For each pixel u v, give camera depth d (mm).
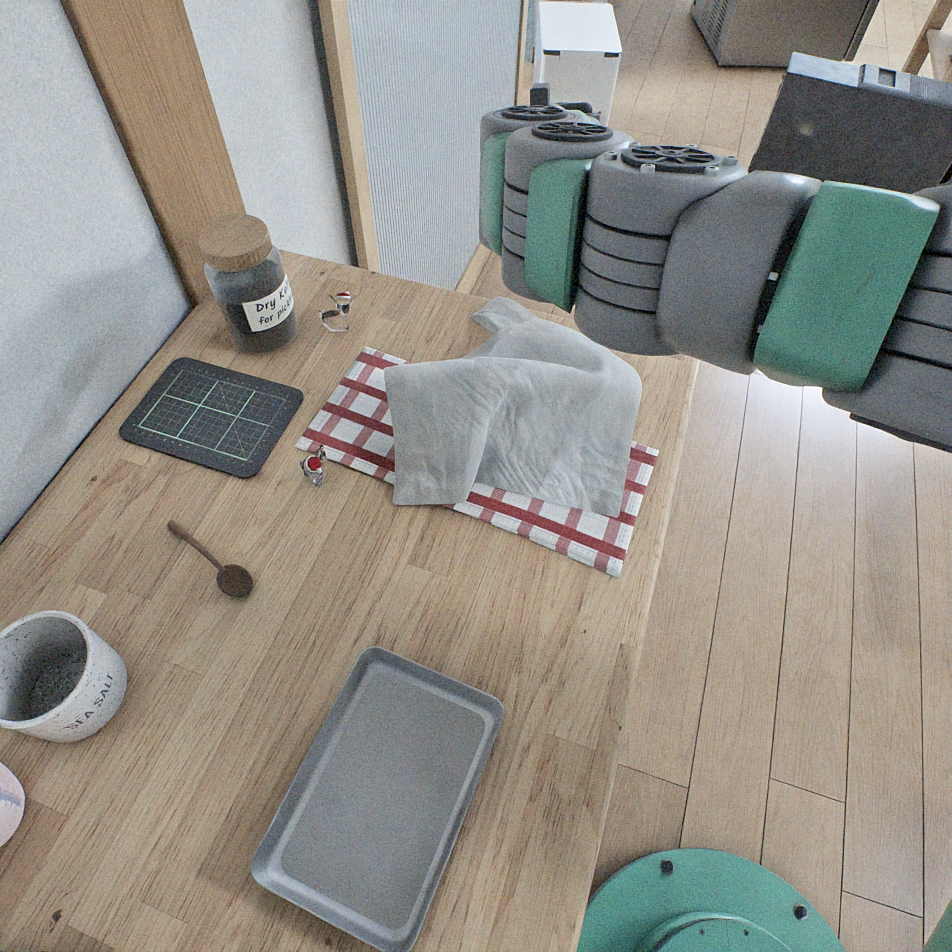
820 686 1408
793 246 265
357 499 689
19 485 668
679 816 1267
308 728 562
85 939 474
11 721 486
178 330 825
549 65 2080
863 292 254
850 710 1379
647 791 1292
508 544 662
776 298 271
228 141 827
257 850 483
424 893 492
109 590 630
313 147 1025
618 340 335
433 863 504
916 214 243
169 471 707
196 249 812
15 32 526
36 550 652
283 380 780
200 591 630
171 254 784
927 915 1171
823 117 2028
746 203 275
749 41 2860
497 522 671
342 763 544
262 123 883
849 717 1372
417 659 596
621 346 336
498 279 2125
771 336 275
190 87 720
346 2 919
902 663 1436
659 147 323
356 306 851
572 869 505
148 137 684
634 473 706
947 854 1226
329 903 488
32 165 578
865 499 1673
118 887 493
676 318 303
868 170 2093
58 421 694
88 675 507
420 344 814
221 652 597
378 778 538
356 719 564
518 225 372
